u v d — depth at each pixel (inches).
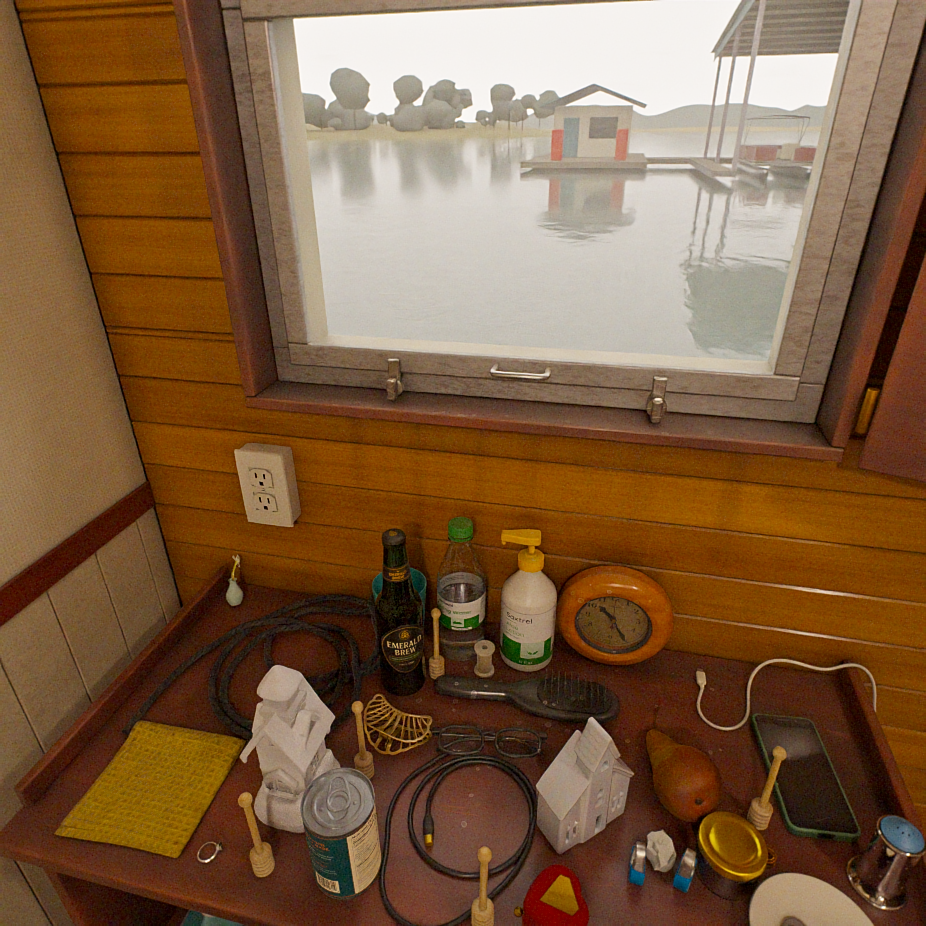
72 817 26.10
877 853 22.66
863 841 25.21
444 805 26.72
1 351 28.16
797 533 29.88
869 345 23.02
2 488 28.89
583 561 33.46
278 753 24.73
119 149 28.98
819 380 26.15
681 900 23.35
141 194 29.76
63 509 32.34
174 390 34.55
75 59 27.58
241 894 23.68
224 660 34.19
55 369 31.02
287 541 37.74
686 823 25.93
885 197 22.26
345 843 21.85
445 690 31.54
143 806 26.56
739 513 30.10
